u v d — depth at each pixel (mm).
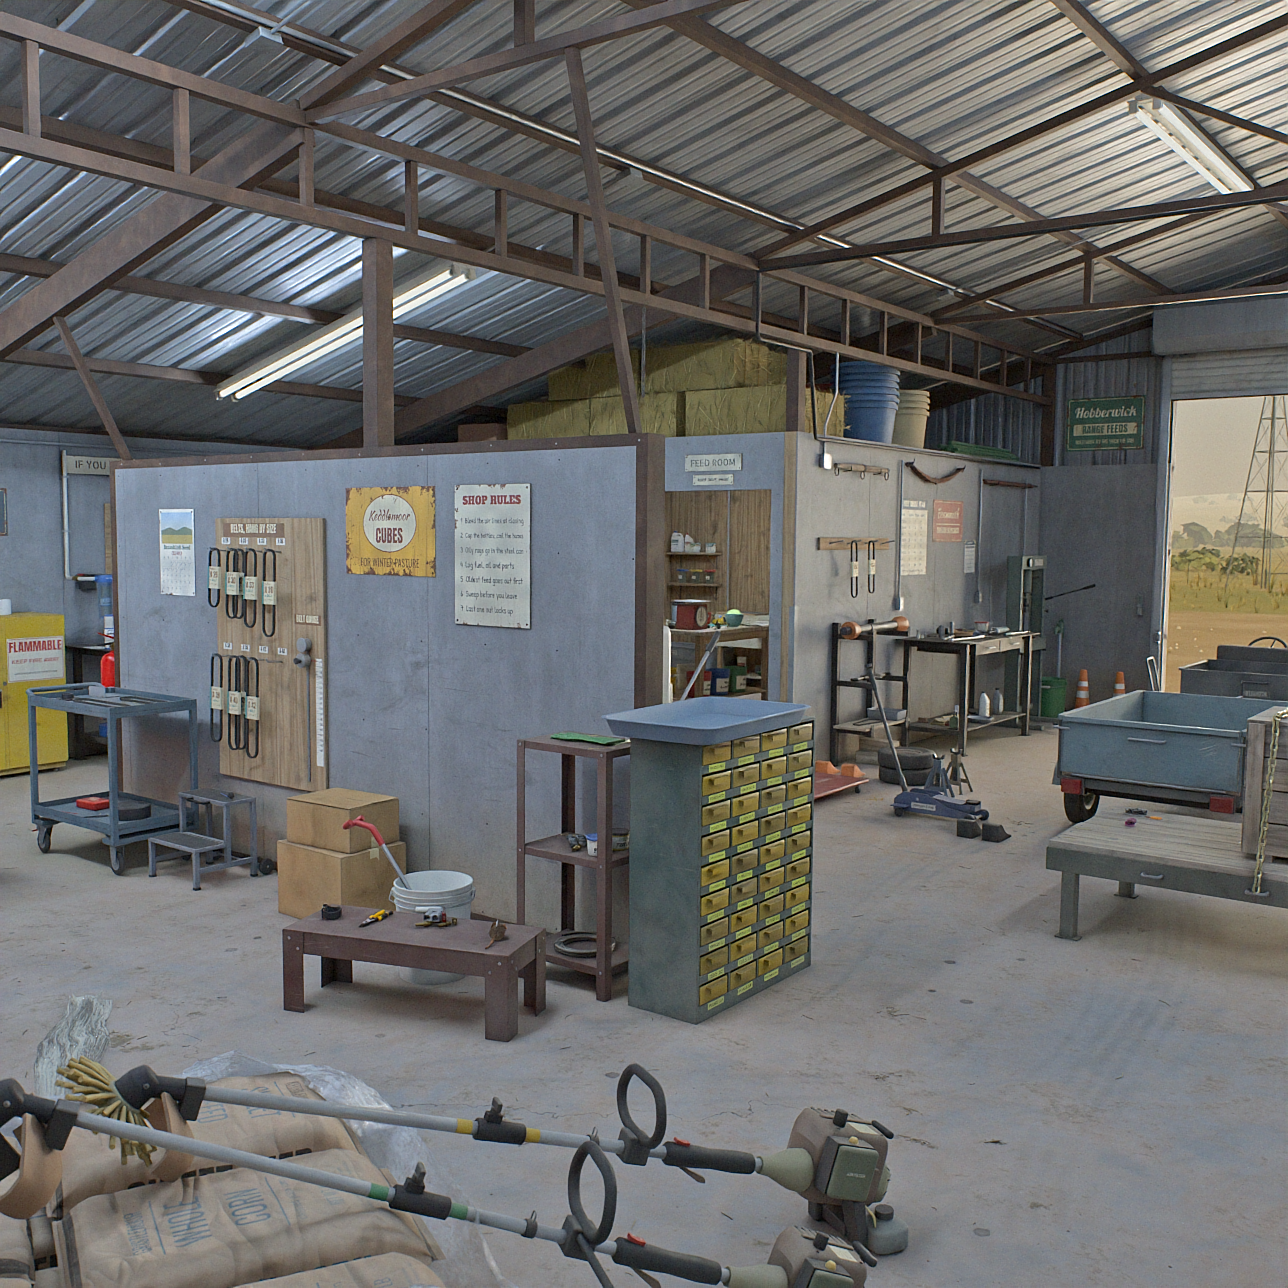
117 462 7127
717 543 15143
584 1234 2451
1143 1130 3707
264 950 5240
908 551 10447
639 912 4606
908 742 10392
